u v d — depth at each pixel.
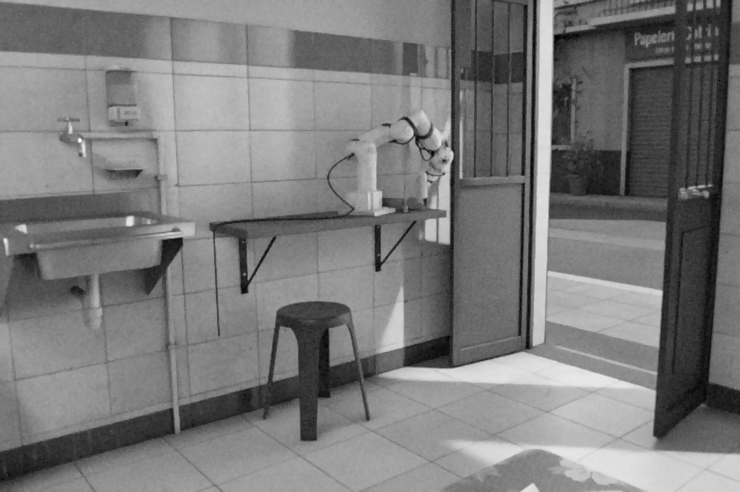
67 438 2.260
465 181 3.090
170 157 2.385
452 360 3.188
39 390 2.186
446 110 3.224
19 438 2.161
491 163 3.177
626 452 2.298
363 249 2.995
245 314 2.651
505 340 3.355
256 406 2.730
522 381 3.014
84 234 1.825
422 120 2.789
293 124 2.693
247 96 2.551
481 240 3.203
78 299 2.236
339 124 2.836
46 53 2.087
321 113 2.773
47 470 2.207
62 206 2.157
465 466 2.226
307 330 2.436
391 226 3.084
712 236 2.586
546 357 3.343
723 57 2.478
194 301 2.506
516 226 3.314
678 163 2.226
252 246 2.637
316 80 2.739
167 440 2.444
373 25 2.900
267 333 2.726
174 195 2.411
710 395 2.676
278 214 2.696
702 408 2.660
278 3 2.596
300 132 2.718
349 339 3.001
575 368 3.172
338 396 2.866
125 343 2.355
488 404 2.754
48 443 2.221
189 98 2.405
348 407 2.745
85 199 2.201
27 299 2.132
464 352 3.218
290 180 2.716
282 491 2.076
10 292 2.097
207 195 2.492
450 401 2.794
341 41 2.794
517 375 3.092
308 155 2.755
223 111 2.495
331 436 2.471
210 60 2.439
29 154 2.089
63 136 2.102
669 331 2.306
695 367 2.612
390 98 2.996
